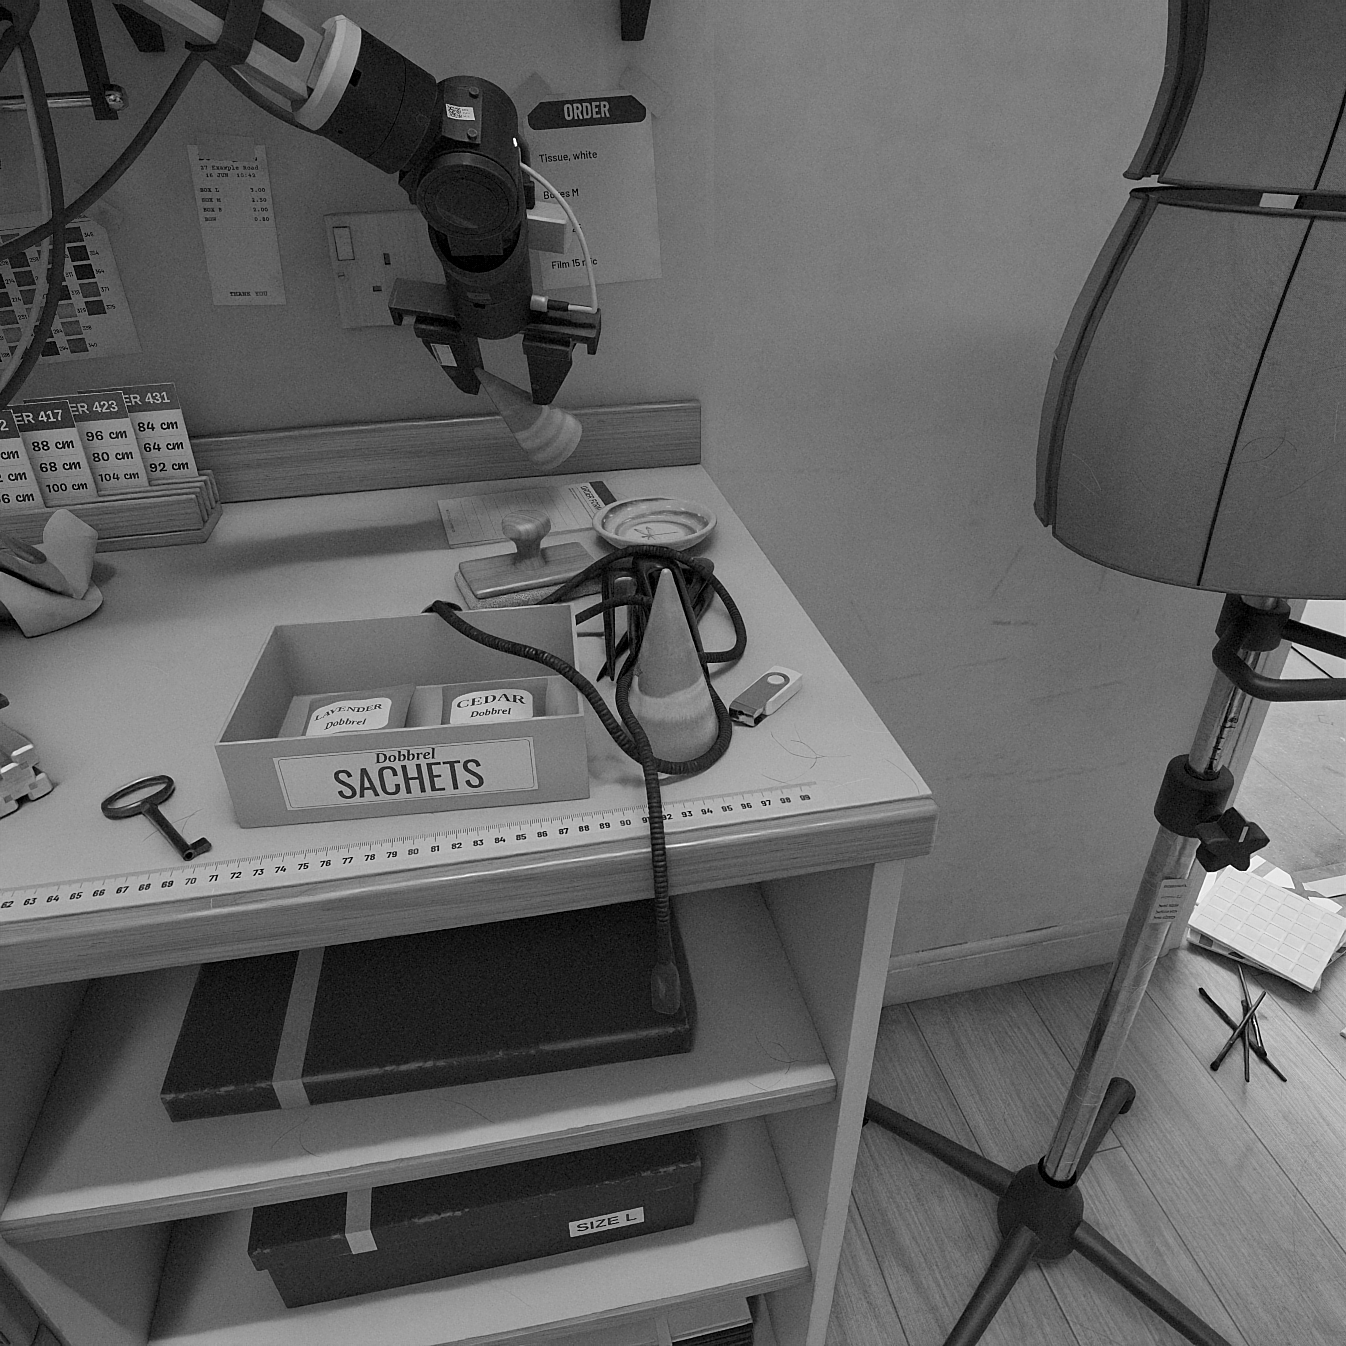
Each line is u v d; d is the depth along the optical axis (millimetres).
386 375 825
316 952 678
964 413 956
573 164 769
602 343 849
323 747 435
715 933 730
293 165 730
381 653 545
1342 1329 1002
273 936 419
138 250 736
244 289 766
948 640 1097
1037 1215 1026
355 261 742
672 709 484
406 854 437
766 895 753
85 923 399
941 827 1251
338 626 533
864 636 1070
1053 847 1318
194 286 758
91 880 422
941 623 1083
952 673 1123
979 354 926
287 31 450
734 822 455
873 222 842
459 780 454
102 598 666
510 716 494
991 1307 982
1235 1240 1095
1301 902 1527
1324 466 502
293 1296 708
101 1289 637
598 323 671
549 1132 587
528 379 852
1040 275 898
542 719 443
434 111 506
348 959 673
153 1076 620
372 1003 639
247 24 437
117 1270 665
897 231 850
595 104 750
